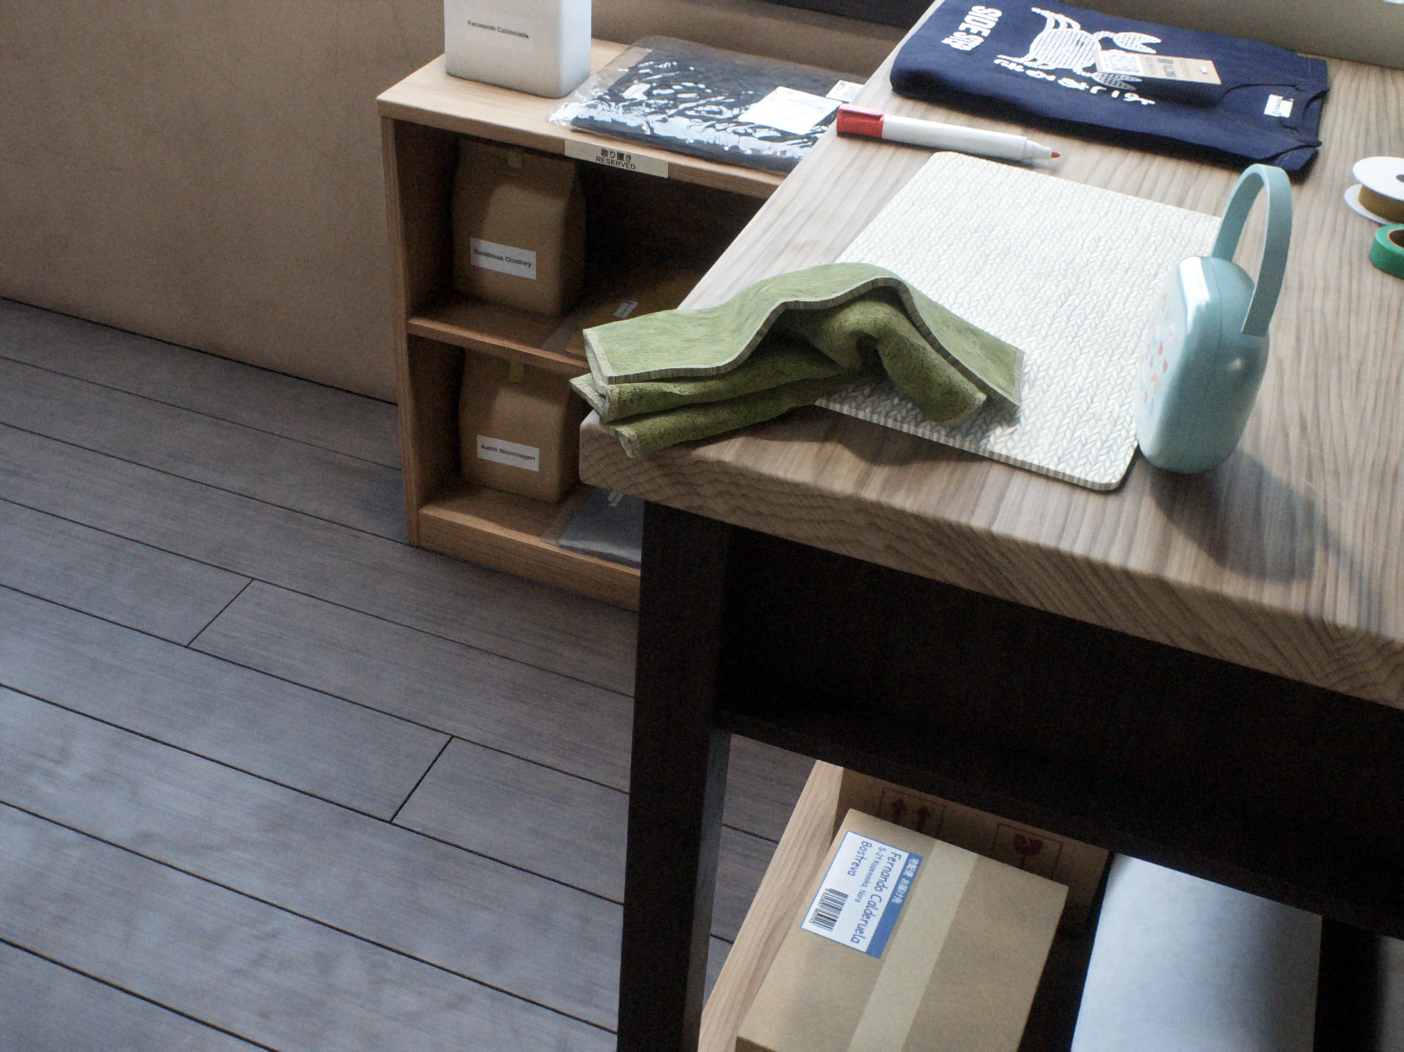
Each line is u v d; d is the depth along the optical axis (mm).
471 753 1642
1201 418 661
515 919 1472
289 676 1718
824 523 694
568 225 1697
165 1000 1374
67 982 1382
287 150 1993
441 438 1894
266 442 2077
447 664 1751
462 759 1635
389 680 1724
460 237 1733
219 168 2050
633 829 877
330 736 1649
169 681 1699
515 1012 1389
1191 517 684
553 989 1411
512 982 1415
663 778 844
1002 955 1180
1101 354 786
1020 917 1210
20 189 2202
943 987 1153
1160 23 1217
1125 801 777
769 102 1548
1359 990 1232
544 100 1588
